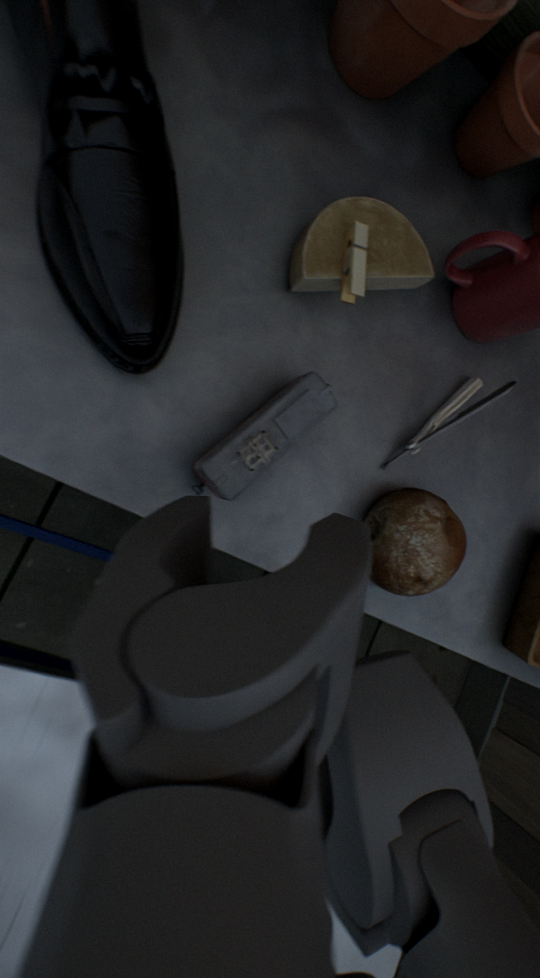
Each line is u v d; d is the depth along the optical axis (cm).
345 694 18.4
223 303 37.3
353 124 41.1
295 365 40.0
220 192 36.7
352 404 42.5
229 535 38.5
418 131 43.8
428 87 44.0
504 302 41.2
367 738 24.3
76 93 24.3
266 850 9.6
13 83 30.9
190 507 20.2
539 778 133.3
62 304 32.7
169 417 36.1
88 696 11.1
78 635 12.7
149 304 30.1
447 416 45.8
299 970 8.3
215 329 37.1
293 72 38.6
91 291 29.1
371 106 41.7
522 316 41.0
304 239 37.0
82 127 25.1
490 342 47.7
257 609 13.9
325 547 17.2
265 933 8.4
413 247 41.1
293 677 12.5
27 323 32.0
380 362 43.4
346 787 23.6
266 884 9.0
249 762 11.1
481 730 153.1
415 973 20.9
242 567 131.0
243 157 37.3
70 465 33.5
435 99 44.4
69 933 8.4
